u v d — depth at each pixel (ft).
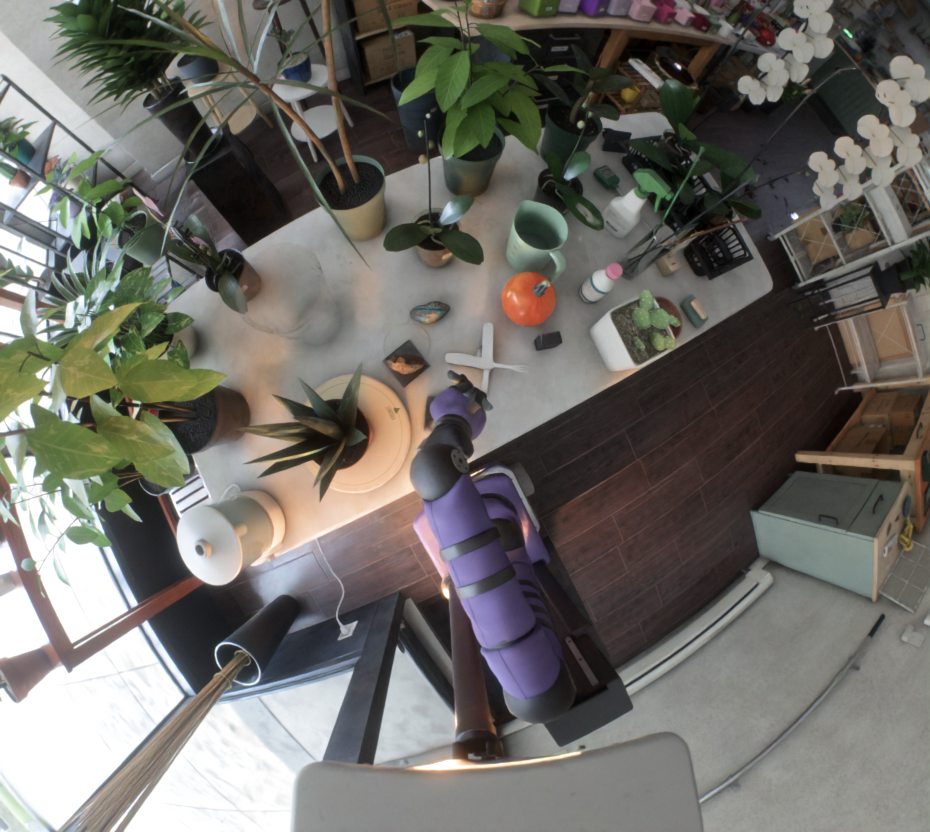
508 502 3.015
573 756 0.604
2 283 1.851
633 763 0.554
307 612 4.836
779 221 5.473
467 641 1.941
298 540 2.507
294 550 4.859
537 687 1.136
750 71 4.959
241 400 2.411
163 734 1.631
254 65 0.882
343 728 2.180
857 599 2.721
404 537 4.940
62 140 2.688
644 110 4.316
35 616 1.202
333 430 1.704
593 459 5.089
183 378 1.379
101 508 3.343
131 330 1.667
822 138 5.875
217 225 4.916
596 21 2.782
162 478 1.372
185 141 2.597
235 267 2.174
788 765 1.594
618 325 2.255
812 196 5.625
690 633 4.537
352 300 2.572
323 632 4.401
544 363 2.623
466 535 1.283
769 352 5.320
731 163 2.087
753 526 5.213
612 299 2.664
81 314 1.367
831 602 3.104
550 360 2.626
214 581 1.763
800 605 3.561
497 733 4.725
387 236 2.088
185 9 1.788
